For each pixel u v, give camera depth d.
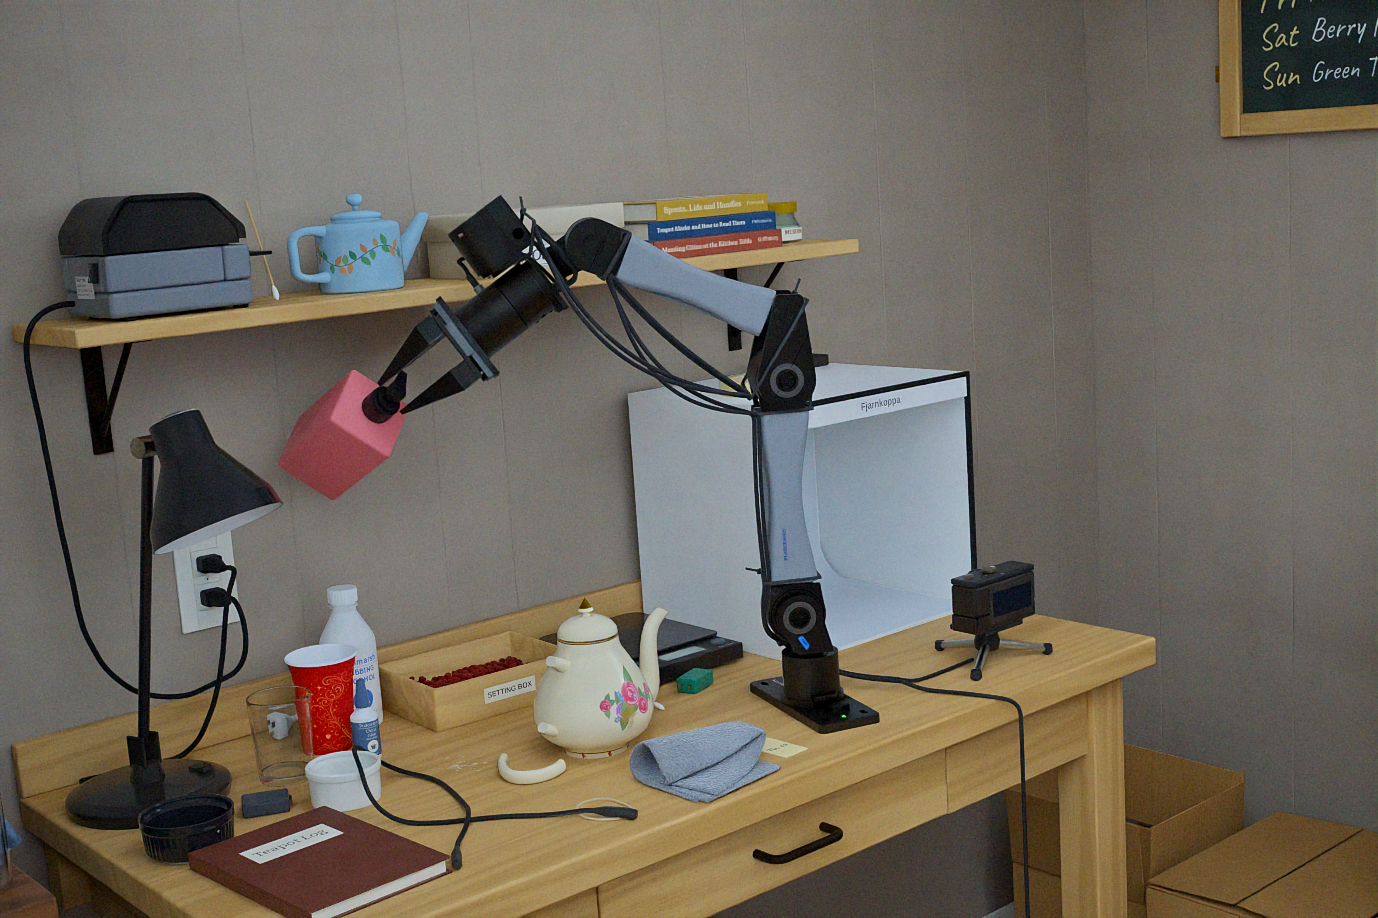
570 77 2.230
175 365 1.919
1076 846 2.181
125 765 1.902
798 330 1.857
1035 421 2.904
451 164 2.126
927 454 2.365
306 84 1.991
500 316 1.821
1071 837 2.185
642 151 2.316
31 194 1.800
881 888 2.756
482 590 2.211
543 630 2.256
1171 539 2.933
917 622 2.269
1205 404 2.839
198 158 1.915
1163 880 2.543
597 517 2.321
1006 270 2.822
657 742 1.743
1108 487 3.016
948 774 1.971
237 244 1.785
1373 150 2.548
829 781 1.787
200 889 1.565
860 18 2.558
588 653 1.826
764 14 2.435
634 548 2.367
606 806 1.669
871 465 2.451
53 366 1.831
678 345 1.839
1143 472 2.954
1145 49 2.817
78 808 1.747
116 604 1.898
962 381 2.283
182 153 1.902
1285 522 2.760
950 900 2.870
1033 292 2.872
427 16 2.086
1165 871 2.576
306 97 1.993
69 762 1.861
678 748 1.744
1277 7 2.614
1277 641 2.806
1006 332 2.836
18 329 1.782
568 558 2.295
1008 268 2.825
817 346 2.559
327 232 1.904
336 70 2.014
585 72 2.244
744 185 2.439
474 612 2.206
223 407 1.960
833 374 2.354
